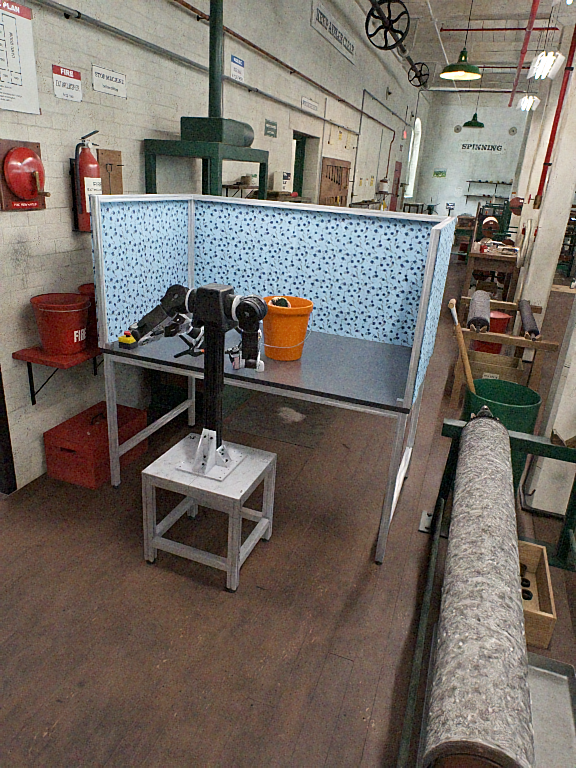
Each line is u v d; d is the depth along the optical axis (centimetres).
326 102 642.9
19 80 235.7
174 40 339.3
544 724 177.5
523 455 290.7
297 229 297.7
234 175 453.1
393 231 280.1
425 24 879.9
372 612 219.0
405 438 370.1
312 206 287.1
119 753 160.1
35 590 217.8
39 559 234.8
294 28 516.2
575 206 1124.2
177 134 361.7
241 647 198.5
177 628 204.7
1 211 241.1
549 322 731.4
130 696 177.3
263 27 453.5
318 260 299.3
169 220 297.7
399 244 281.0
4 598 212.9
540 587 230.7
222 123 322.8
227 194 446.0
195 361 250.9
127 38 288.9
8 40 227.0
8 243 247.9
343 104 719.6
